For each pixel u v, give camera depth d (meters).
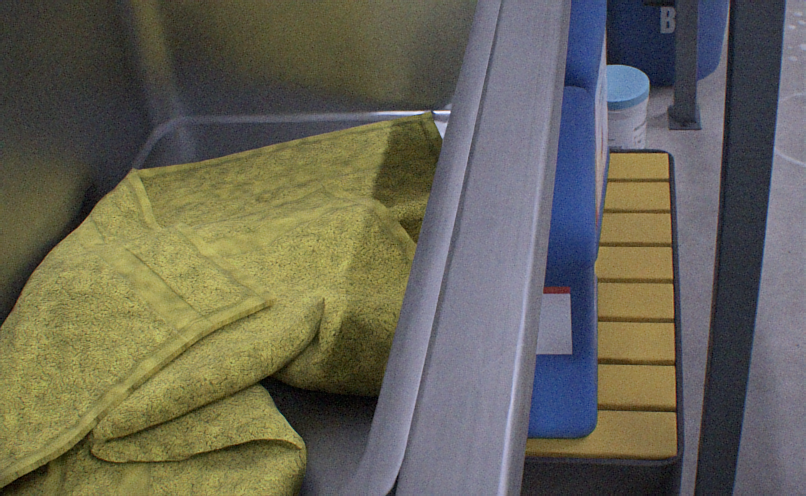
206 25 0.771
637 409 1.327
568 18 0.530
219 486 0.522
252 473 0.522
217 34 0.774
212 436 0.535
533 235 0.365
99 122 0.732
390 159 0.742
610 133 1.865
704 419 1.081
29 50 0.640
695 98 1.930
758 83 0.831
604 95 1.584
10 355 0.575
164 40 0.784
